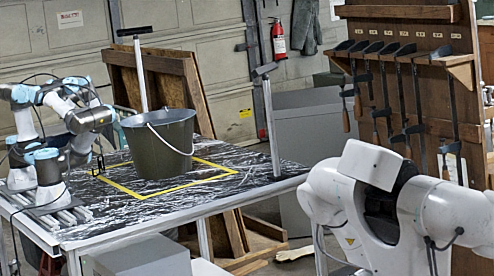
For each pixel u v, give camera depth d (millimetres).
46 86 3061
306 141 4965
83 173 3635
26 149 3235
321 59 7978
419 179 1446
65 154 3092
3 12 6234
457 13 2938
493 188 2980
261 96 7585
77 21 6568
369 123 3484
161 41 6953
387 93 3296
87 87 3146
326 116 4958
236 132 7404
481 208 1325
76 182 3496
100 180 3489
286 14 7748
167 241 3707
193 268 4107
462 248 3118
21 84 3251
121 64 5158
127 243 3733
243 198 3120
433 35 3092
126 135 3420
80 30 6583
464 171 3053
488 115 3164
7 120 6248
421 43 3152
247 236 4977
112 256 3586
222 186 3216
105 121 3029
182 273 3558
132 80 5289
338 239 1732
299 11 7680
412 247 1433
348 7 3372
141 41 6849
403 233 1442
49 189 3026
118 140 4297
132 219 2921
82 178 3552
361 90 3498
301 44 7681
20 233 5037
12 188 3342
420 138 3145
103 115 3020
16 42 6290
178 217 2955
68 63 6526
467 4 2928
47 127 5160
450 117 3077
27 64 6306
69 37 6531
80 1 6583
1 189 3363
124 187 3344
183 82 4509
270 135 3227
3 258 3658
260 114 7513
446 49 2958
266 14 7616
